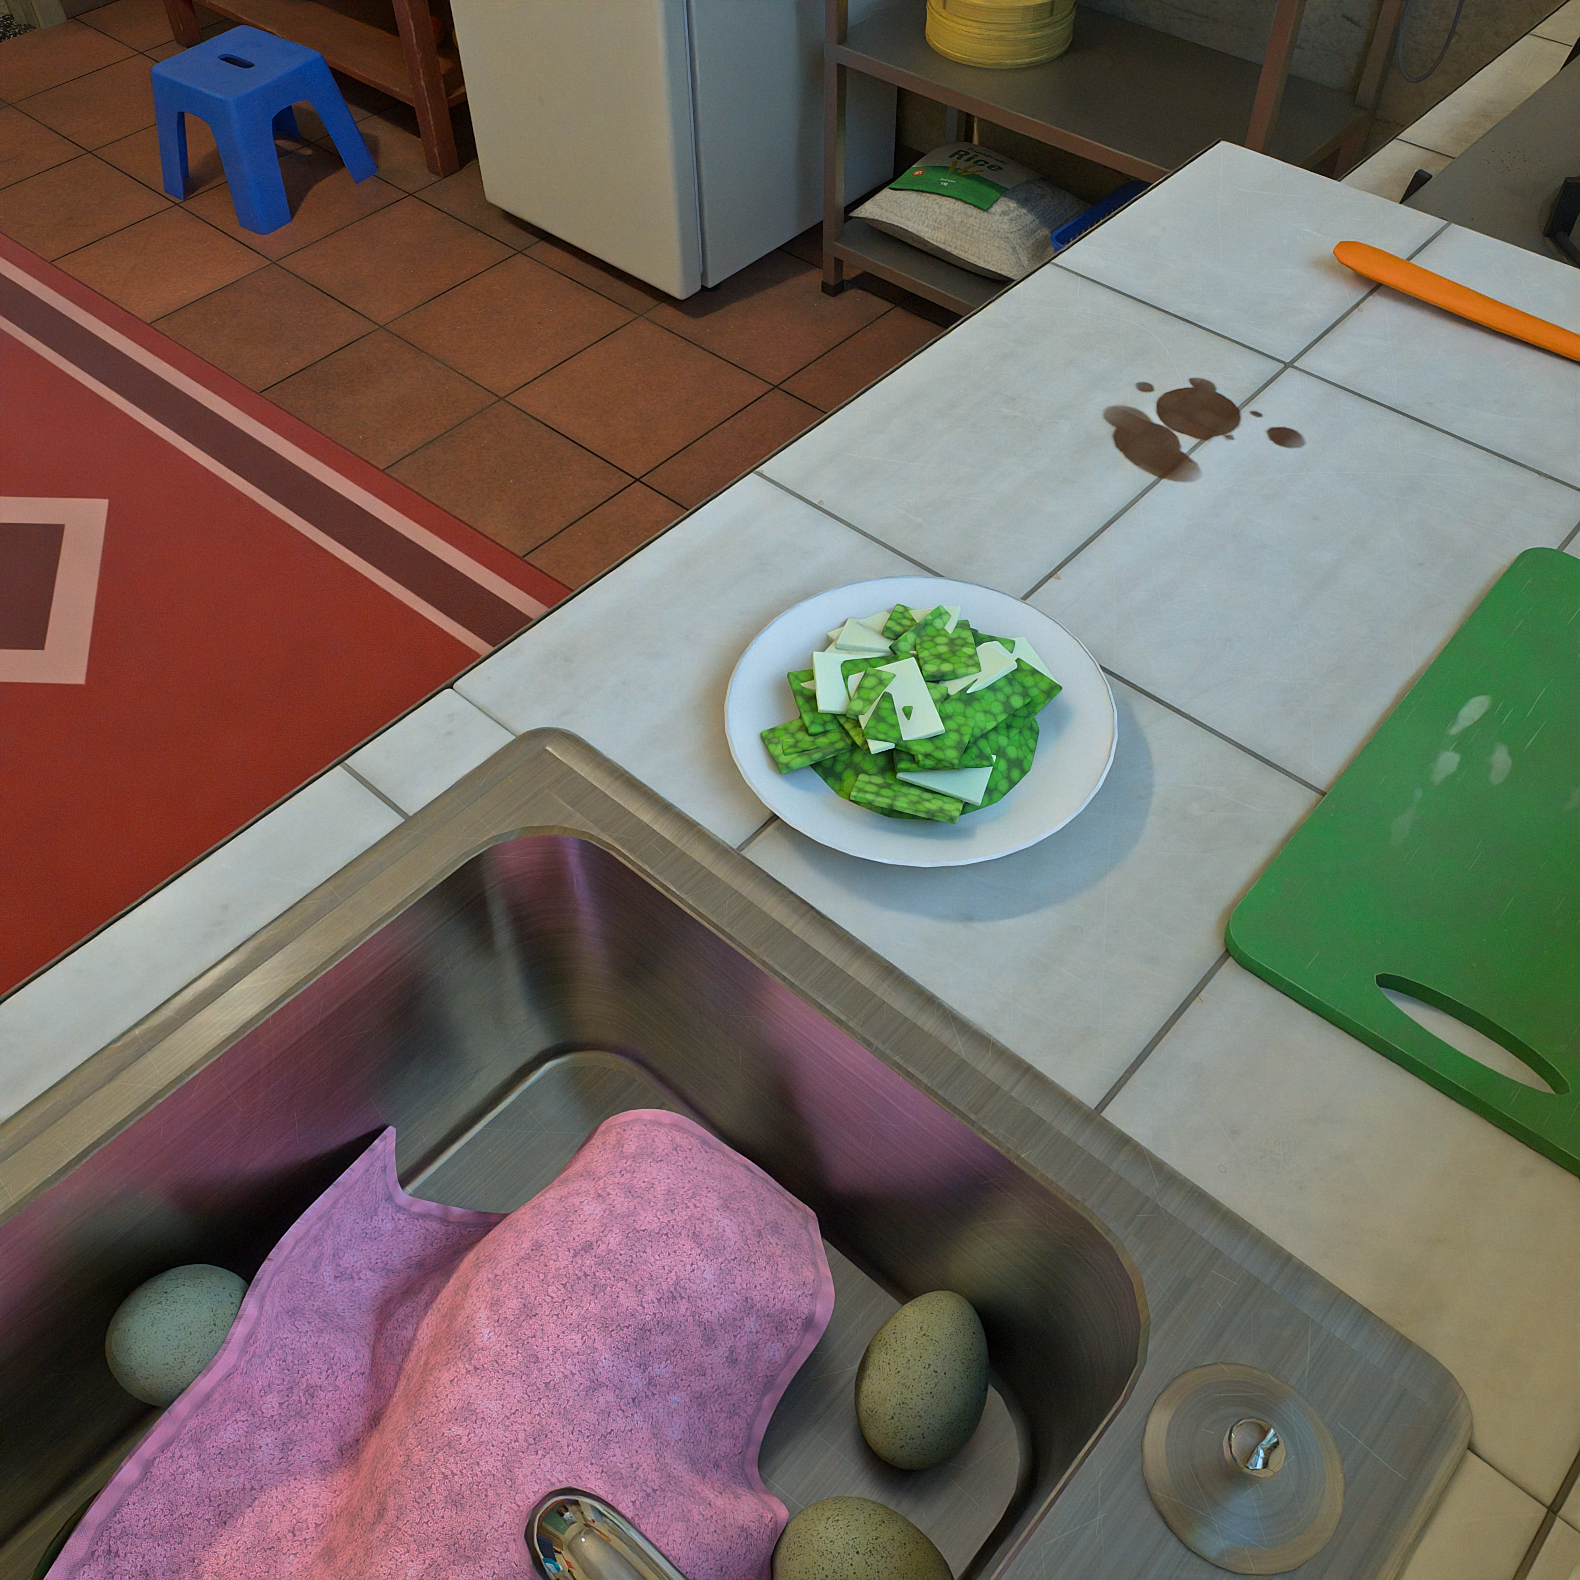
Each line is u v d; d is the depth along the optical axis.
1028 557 0.802
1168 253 0.999
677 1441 0.616
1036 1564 0.480
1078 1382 0.612
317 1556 0.592
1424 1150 0.575
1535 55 1.490
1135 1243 0.550
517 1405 0.584
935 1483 0.665
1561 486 0.834
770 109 2.245
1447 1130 0.580
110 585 1.968
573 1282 0.616
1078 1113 0.583
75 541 2.027
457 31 2.306
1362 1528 0.485
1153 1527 0.487
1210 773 0.701
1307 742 0.712
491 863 0.686
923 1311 0.660
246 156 2.476
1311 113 1.936
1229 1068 0.599
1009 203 2.204
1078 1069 0.600
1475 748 0.694
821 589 0.787
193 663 1.870
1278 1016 0.614
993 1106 0.587
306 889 0.664
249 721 1.804
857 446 0.867
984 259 2.203
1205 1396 0.507
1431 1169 0.570
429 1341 0.637
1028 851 0.672
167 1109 0.602
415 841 0.677
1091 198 2.368
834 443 0.869
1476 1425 0.508
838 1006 0.618
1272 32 1.652
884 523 0.822
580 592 0.791
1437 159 1.356
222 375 2.276
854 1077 0.630
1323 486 0.837
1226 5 2.030
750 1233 0.651
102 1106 0.593
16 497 2.091
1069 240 2.139
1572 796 0.674
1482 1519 0.489
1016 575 0.792
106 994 0.630
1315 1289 0.536
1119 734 0.717
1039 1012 0.617
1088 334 0.938
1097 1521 0.489
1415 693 0.717
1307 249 1.000
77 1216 0.592
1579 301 0.955
